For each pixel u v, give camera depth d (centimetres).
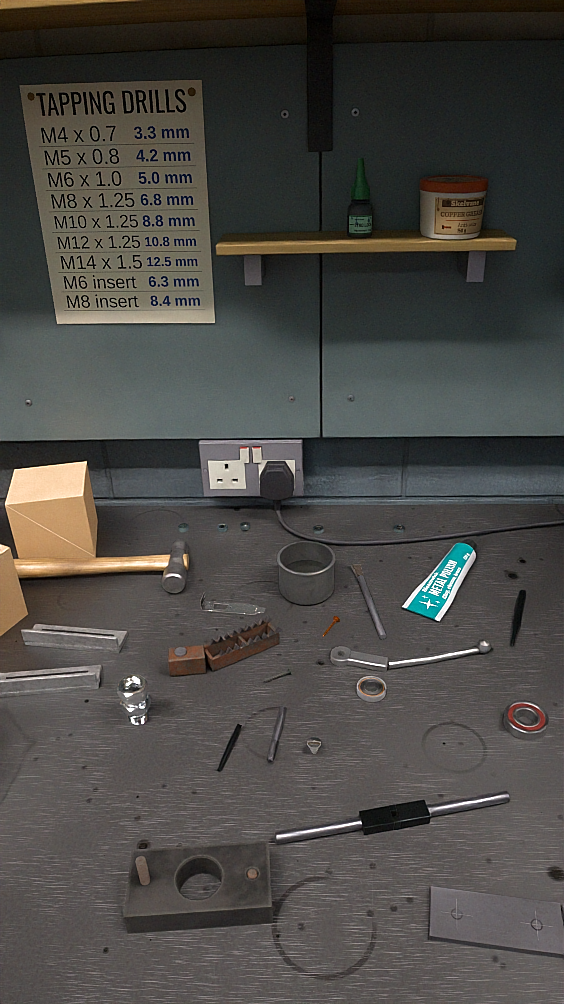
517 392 96.1
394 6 69.4
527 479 106.7
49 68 78.6
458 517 104.1
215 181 84.2
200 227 86.7
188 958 52.1
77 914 55.2
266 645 80.8
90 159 83.2
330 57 76.7
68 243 88.3
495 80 77.6
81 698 75.3
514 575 91.7
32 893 56.7
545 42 75.5
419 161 82.2
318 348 94.1
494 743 68.6
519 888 56.0
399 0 64.3
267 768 67.0
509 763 66.5
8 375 97.7
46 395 99.0
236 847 57.4
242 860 56.4
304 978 50.7
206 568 95.0
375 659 78.0
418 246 79.9
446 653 78.5
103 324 93.6
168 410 99.5
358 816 62.3
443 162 82.1
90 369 96.8
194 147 82.1
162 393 98.2
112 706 74.3
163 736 70.7
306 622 85.0
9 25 72.5
